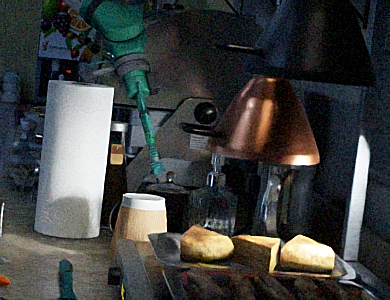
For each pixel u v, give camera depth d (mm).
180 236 1851
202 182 2512
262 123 1670
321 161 2578
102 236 2183
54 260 1928
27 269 1841
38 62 6504
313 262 1733
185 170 2504
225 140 1684
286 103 1685
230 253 1730
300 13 1424
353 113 2350
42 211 2139
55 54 6458
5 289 1696
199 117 2417
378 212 2114
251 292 1468
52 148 2119
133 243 1848
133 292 1518
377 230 2110
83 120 2103
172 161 2499
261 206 2161
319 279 1629
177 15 2416
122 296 1610
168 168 2500
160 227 1971
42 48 6447
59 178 2116
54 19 6434
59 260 1933
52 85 2119
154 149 2208
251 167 2456
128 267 1667
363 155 1875
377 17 1850
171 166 2500
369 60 1447
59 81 2162
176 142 2432
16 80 6735
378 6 1848
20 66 6832
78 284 1777
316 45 1405
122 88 2254
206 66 2436
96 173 2134
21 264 1872
